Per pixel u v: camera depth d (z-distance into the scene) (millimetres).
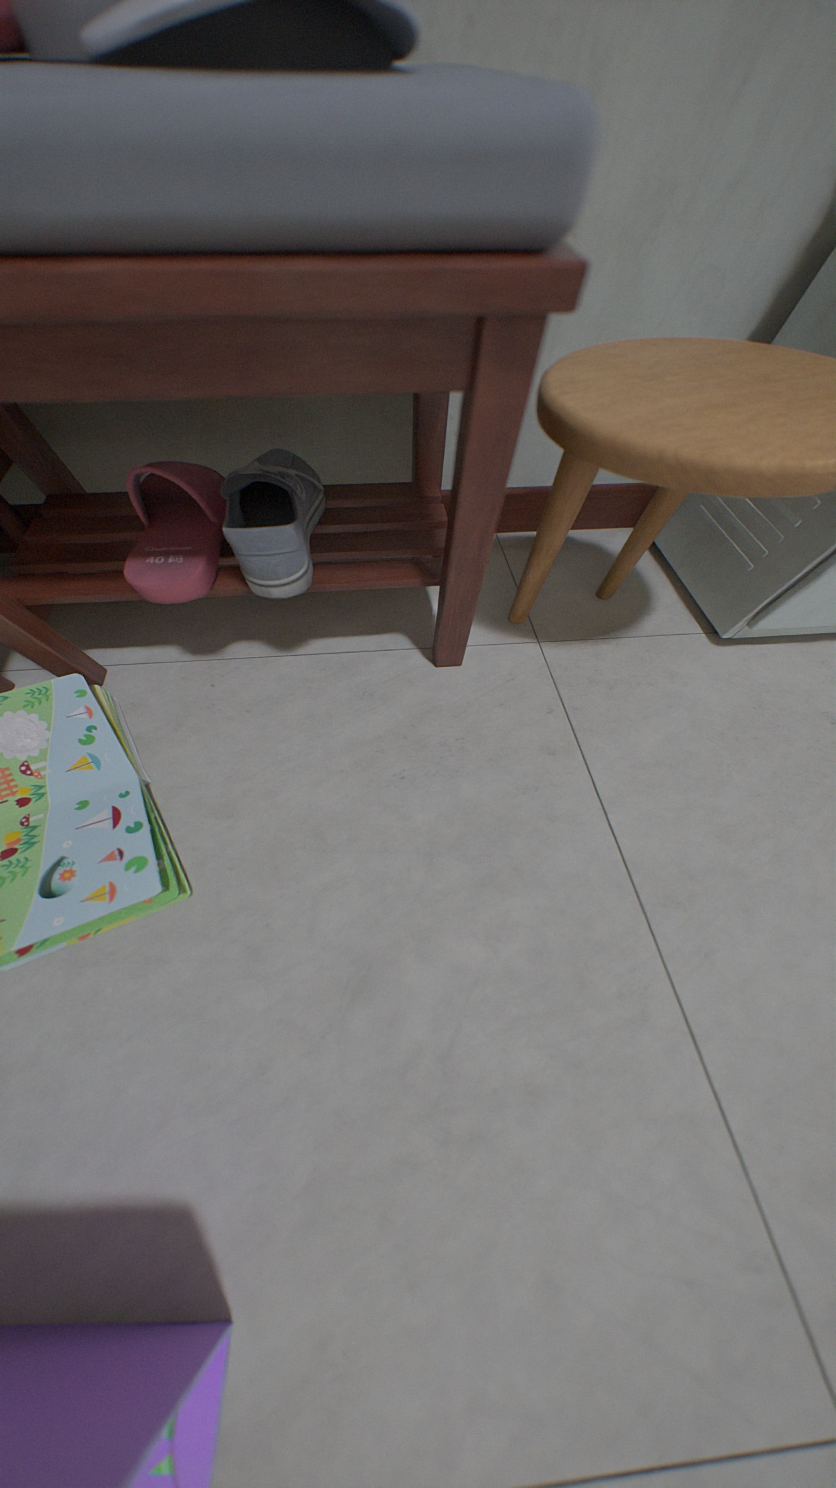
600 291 426
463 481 299
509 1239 286
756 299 442
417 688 527
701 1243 286
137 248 184
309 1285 274
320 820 437
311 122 155
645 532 498
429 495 511
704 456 267
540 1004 356
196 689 523
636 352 350
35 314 194
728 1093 327
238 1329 265
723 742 491
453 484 321
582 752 483
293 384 240
